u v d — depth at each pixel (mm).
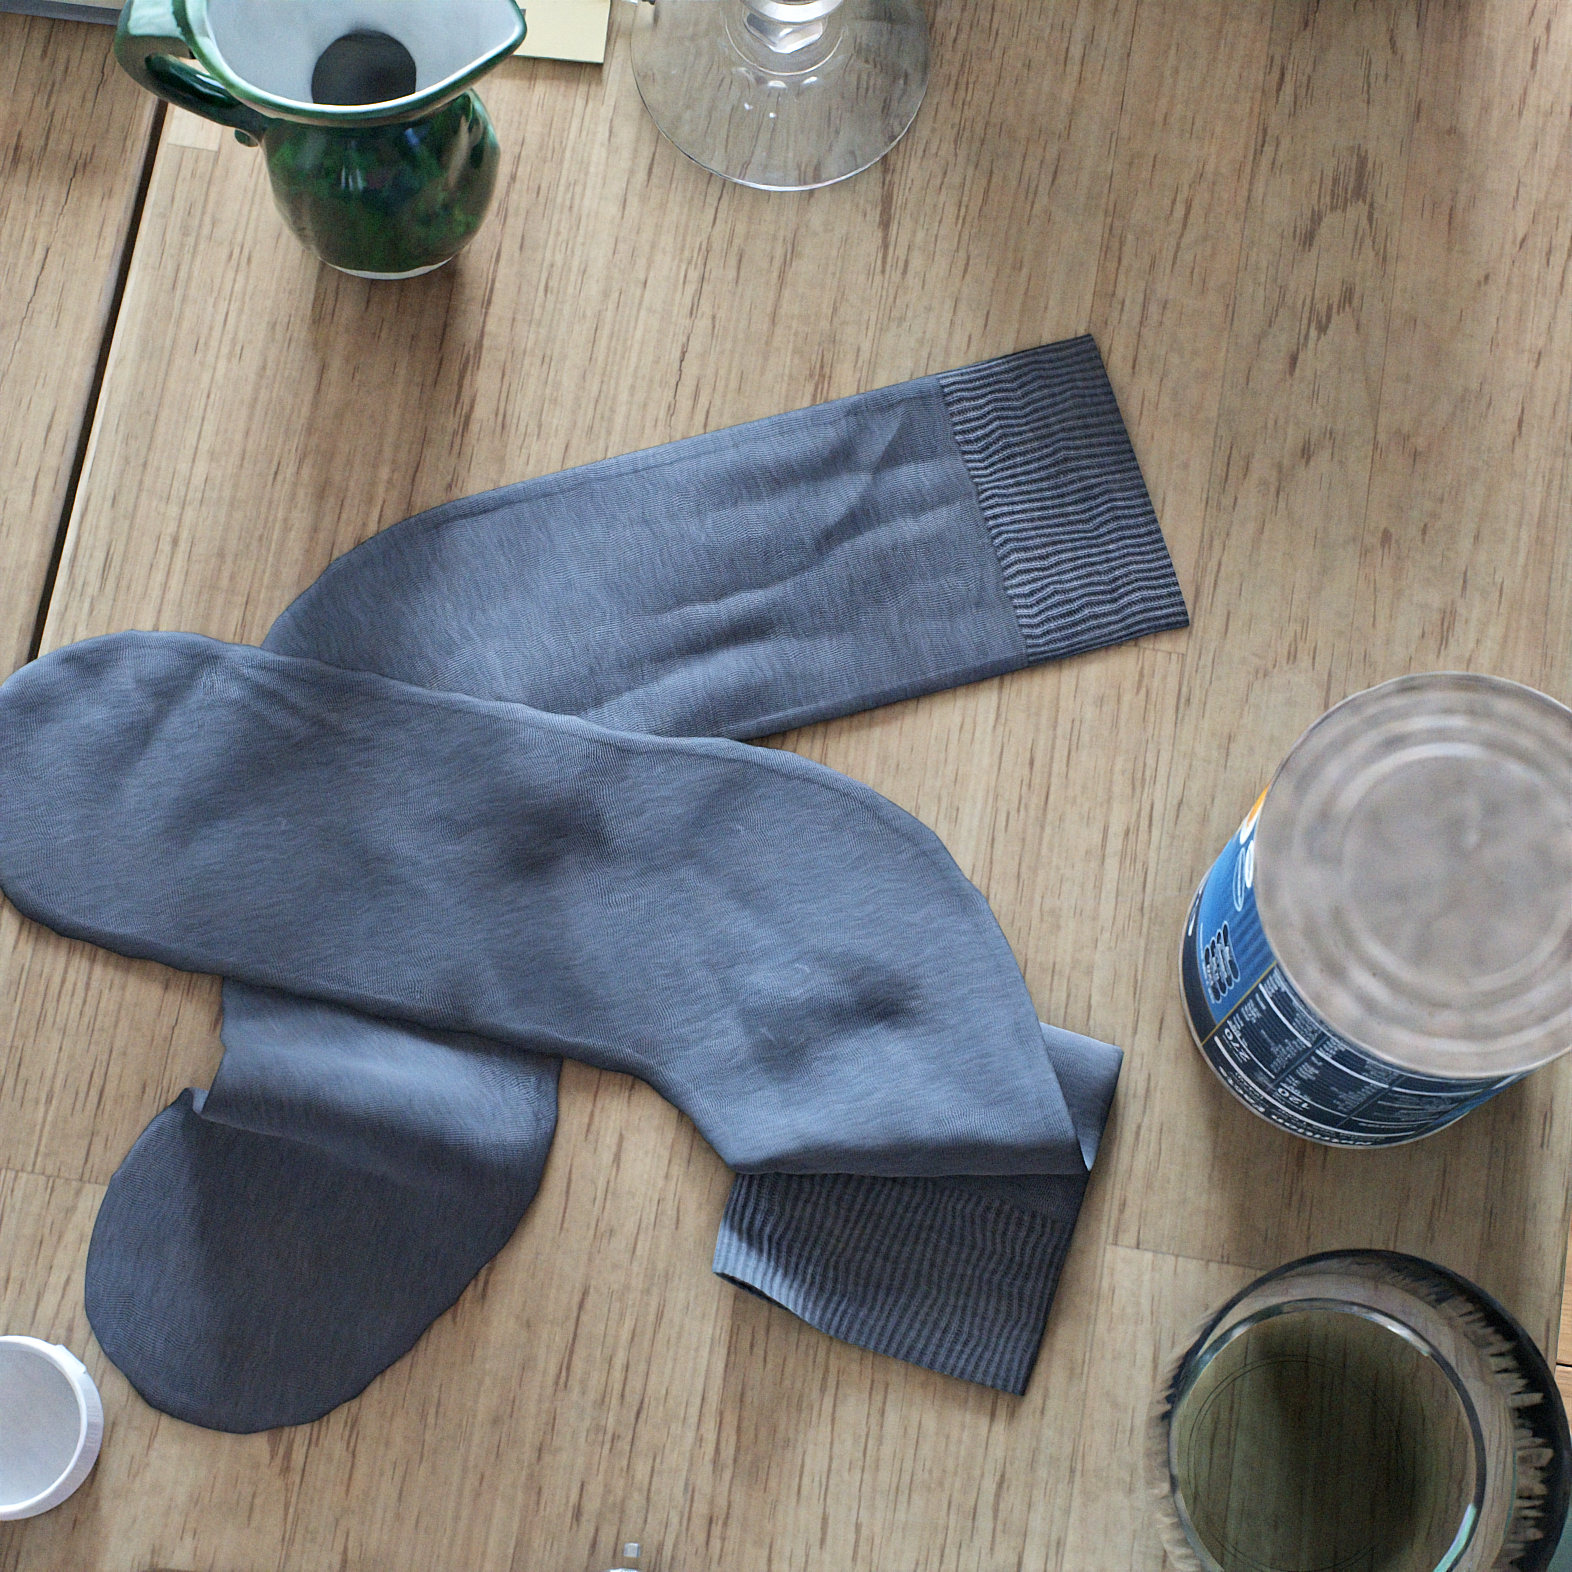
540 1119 711
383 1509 691
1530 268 775
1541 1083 723
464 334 763
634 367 762
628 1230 708
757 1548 691
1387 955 616
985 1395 701
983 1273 705
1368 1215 714
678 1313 704
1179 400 764
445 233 733
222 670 736
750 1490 694
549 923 721
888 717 741
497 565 745
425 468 754
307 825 726
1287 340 768
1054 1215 709
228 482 752
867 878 727
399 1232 704
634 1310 704
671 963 721
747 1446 697
